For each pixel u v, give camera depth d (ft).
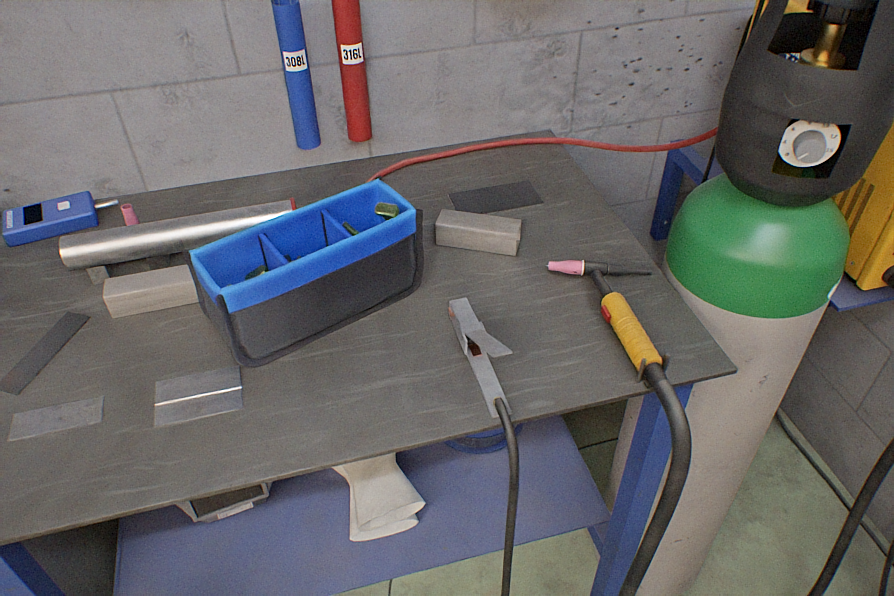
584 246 3.419
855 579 5.039
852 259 3.587
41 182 3.870
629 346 2.817
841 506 5.463
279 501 4.344
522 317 3.064
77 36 3.439
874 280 3.513
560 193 3.757
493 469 4.482
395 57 3.923
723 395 3.417
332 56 3.827
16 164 3.770
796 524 5.358
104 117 3.727
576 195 3.740
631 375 2.807
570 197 3.728
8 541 2.348
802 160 2.618
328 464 2.529
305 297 2.804
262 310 2.714
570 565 5.151
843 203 3.569
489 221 3.363
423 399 2.738
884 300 3.594
